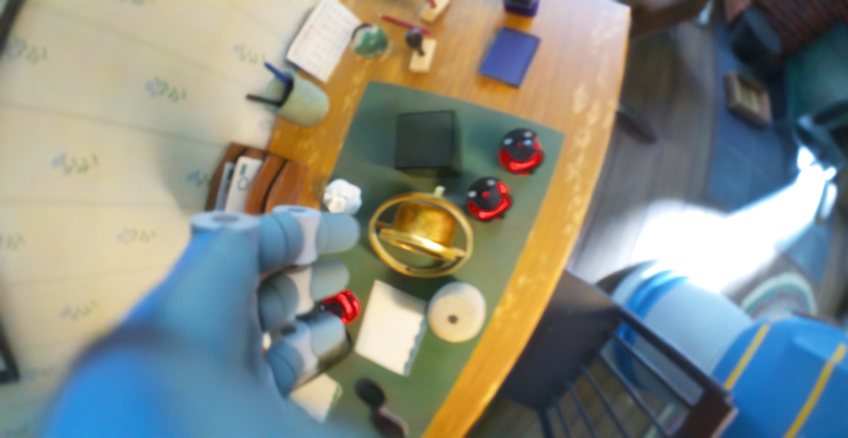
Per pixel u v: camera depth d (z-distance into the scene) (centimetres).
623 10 29.7
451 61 39.4
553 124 35.1
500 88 37.3
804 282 47.7
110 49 16.1
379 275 43.3
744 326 34.9
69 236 18.5
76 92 14.0
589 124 33.5
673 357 32.3
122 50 18.0
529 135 32.4
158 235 36.0
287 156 49.3
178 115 32.4
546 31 34.5
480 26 37.7
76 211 19.3
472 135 38.6
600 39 31.8
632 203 92.2
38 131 9.9
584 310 59.4
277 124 50.4
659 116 86.0
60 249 17.0
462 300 32.2
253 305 9.6
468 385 39.2
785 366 15.1
